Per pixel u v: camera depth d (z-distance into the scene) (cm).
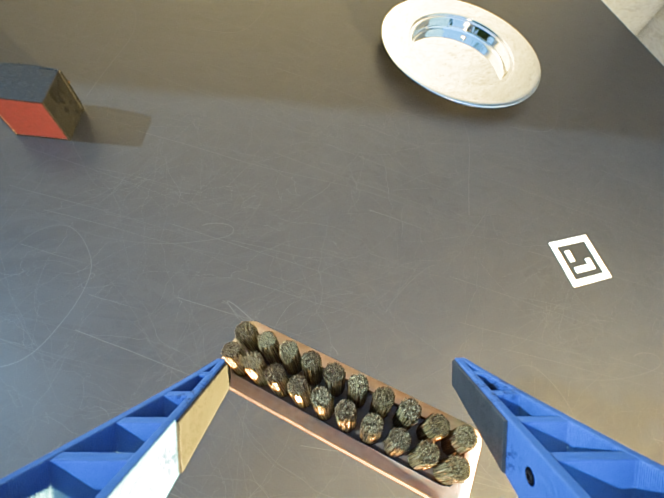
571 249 46.0
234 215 40.8
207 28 54.3
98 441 9.0
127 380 31.8
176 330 34.3
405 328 37.9
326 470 31.0
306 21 58.8
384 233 42.7
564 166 52.8
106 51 49.1
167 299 35.4
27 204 37.6
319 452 31.6
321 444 31.9
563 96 60.5
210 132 45.5
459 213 45.8
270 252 39.4
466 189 47.8
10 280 34.0
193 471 29.5
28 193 38.1
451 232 44.3
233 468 30.1
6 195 37.7
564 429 9.3
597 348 40.3
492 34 62.1
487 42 63.2
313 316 36.9
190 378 12.2
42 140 41.3
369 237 42.2
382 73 55.8
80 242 36.6
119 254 36.7
